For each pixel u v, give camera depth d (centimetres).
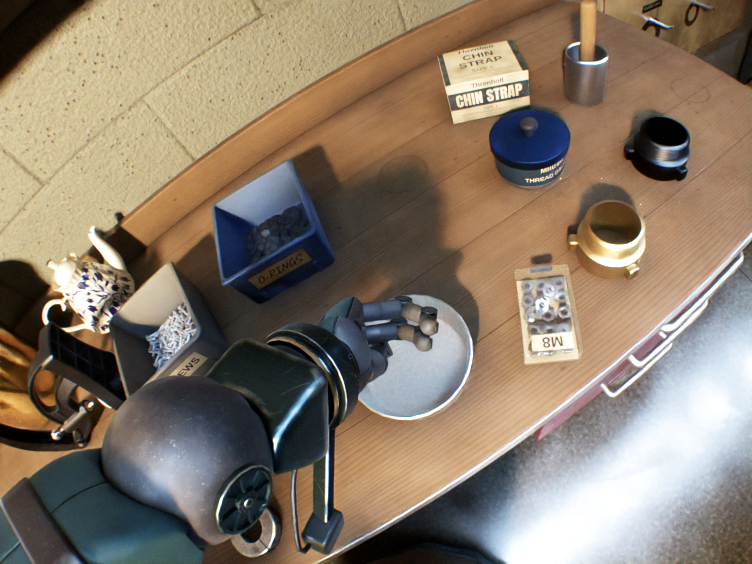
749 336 109.5
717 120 46.5
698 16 93.3
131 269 63.7
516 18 69.5
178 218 65.0
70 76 40.5
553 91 56.6
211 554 37.0
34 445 40.9
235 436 14.1
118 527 9.9
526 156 44.5
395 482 36.7
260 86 58.7
